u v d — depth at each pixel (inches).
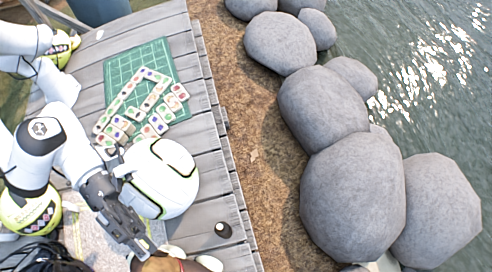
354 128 48.80
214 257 26.40
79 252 26.45
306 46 64.57
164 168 23.35
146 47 42.63
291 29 65.92
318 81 53.96
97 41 45.83
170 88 37.69
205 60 48.09
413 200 45.20
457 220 39.06
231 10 77.00
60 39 38.50
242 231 27.65
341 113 49.89
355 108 51.90
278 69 62.81
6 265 25.90
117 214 16.53
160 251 19.22
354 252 38.33
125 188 23.20
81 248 26.74
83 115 37.26
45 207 24.05
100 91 39.15
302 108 50.37
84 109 37.72
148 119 34.92
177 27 44.67
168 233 27.96
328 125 48.13
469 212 39.49
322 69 57.31
